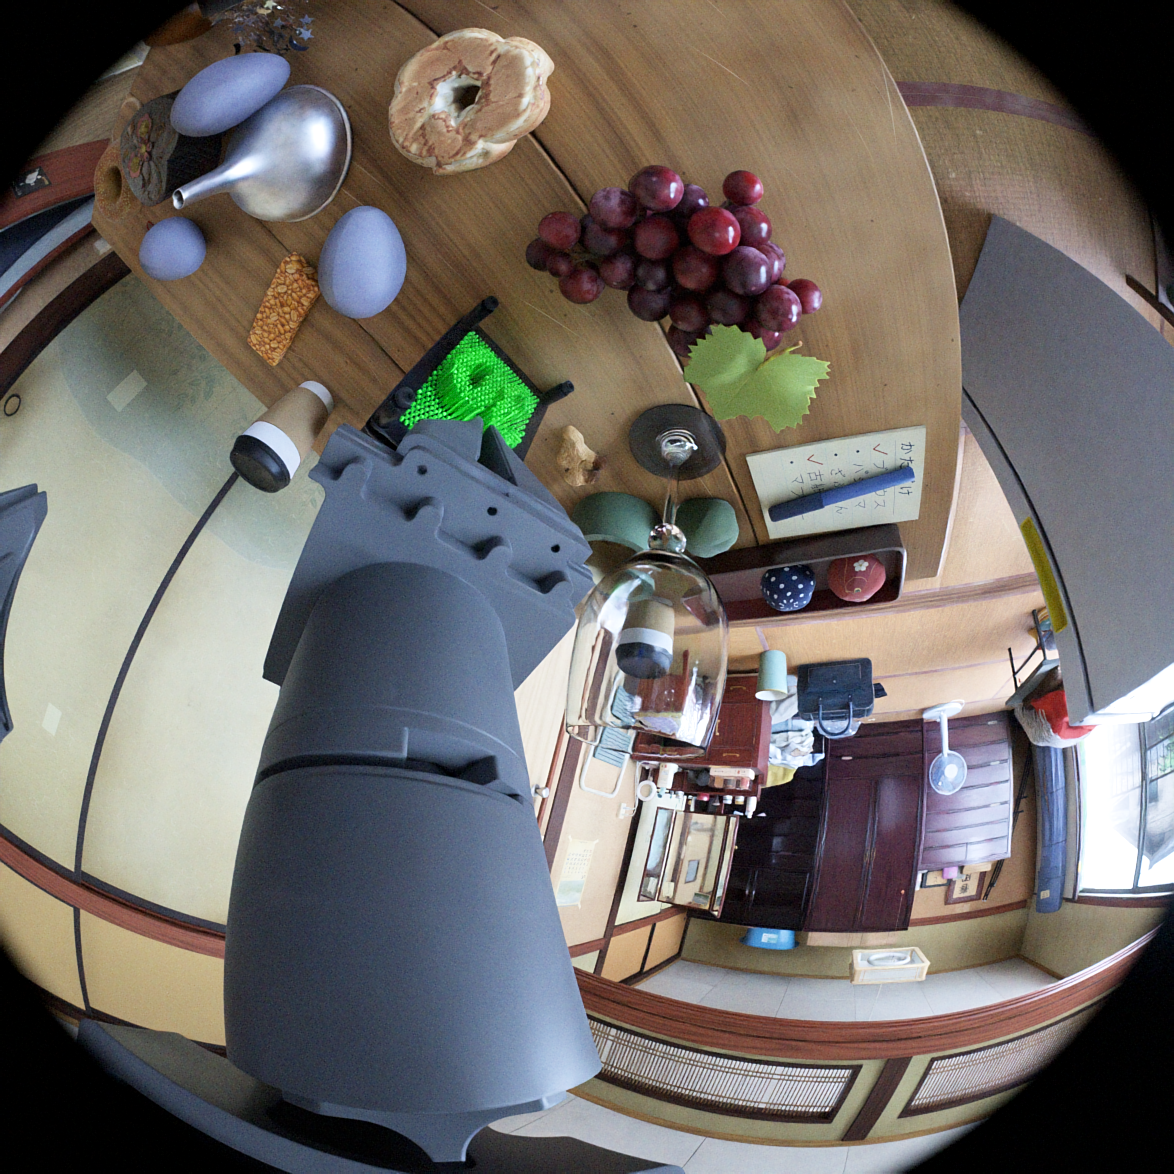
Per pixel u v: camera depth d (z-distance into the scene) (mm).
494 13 68
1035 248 233
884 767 2565
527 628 115
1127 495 179
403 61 92
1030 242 238
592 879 1978
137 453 654
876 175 108
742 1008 1700
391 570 92
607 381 280
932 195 99
